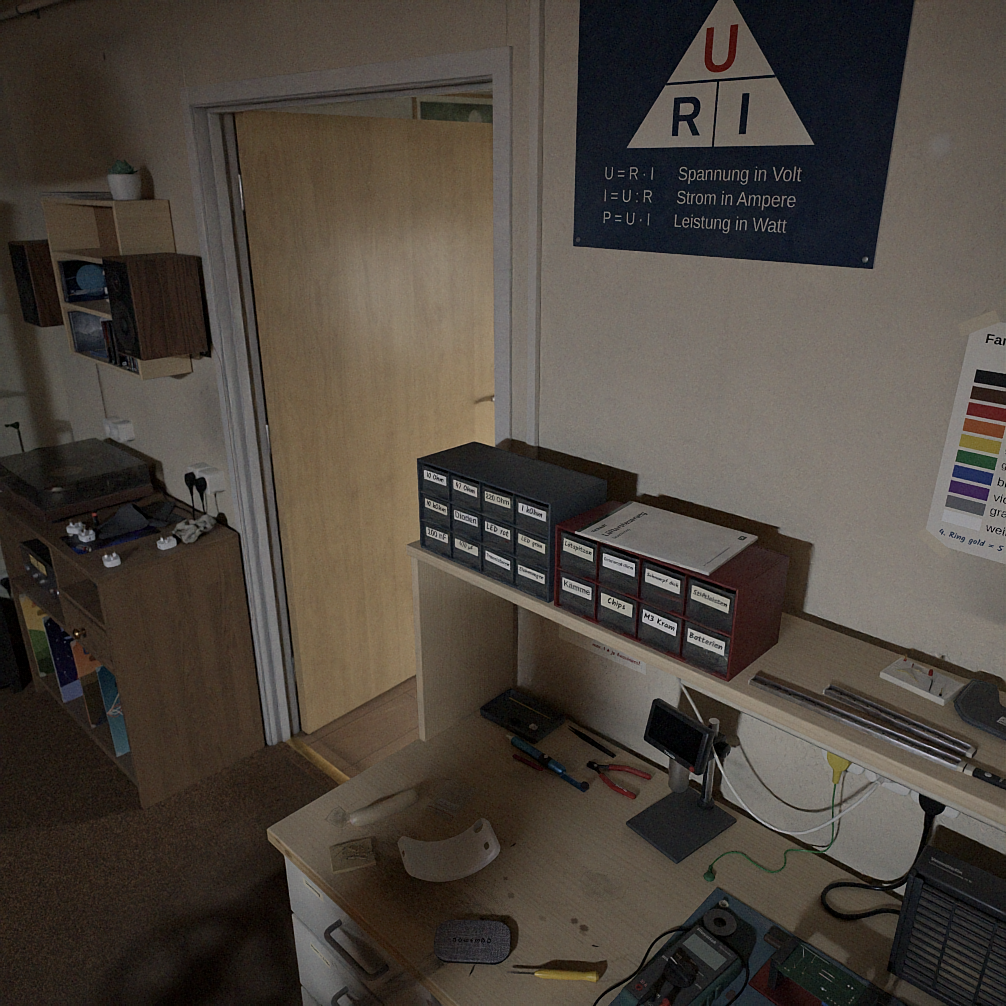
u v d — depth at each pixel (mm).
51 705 3049
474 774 1562
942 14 968
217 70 2001
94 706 2768
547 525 1304
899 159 1039
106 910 2207
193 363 2491
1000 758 957
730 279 1237
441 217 2753
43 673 3059
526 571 1320
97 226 2686
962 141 988
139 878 2306
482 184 2853
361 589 2897
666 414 1378
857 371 1144
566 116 1358
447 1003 1148
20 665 3294
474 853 1356
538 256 1465
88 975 2029
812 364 1185
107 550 2429
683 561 1115
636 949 1212
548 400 1550
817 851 1369
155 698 2485
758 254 1190
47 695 3107
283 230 2336
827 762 1344
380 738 2873
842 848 1368
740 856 1376
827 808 1367
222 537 2515
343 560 2803
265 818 2519
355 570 2854
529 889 1313
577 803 1490
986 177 981
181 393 2601
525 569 1320
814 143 1097
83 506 2640
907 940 1138
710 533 1199
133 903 2228
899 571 1178
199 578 2489
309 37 1741
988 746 977
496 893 1305
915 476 1128
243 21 1880
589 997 1142
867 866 1344
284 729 2839
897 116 1026
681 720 1334
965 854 1223
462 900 1293
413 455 2925
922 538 1142
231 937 2129
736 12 1122
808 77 1081
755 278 1210
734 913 1268
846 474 1194
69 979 2019
